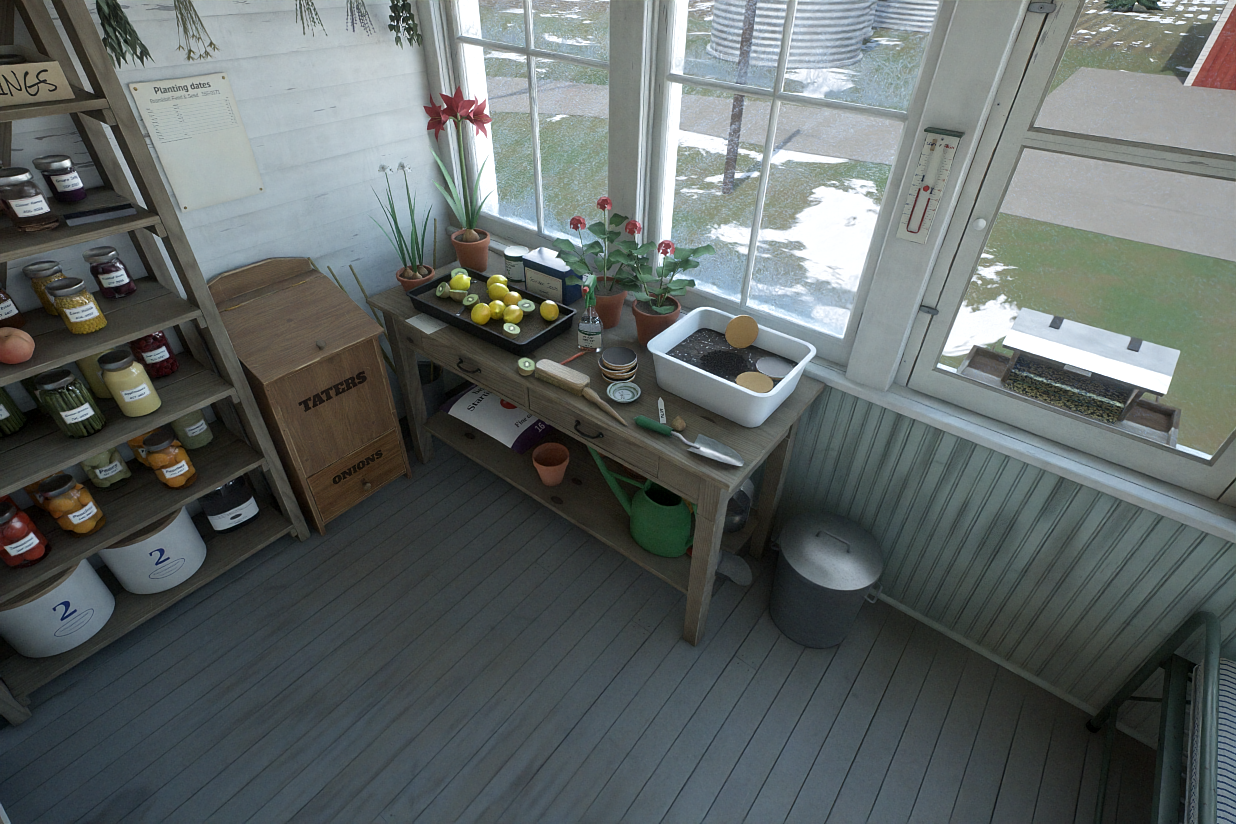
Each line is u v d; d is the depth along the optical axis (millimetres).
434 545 2337
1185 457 1508
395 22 2198
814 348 1788
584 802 1679
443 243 2723
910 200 1531
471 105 2195
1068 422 1623
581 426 1861
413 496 2528
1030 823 1675
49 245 1452
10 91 1341
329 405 2158
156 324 1681
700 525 1723
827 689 1939
